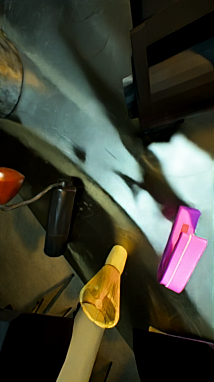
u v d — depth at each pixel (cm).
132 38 7.0
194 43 7.2
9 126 34.7
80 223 28.2
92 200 26.4
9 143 35.5
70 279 143.8
